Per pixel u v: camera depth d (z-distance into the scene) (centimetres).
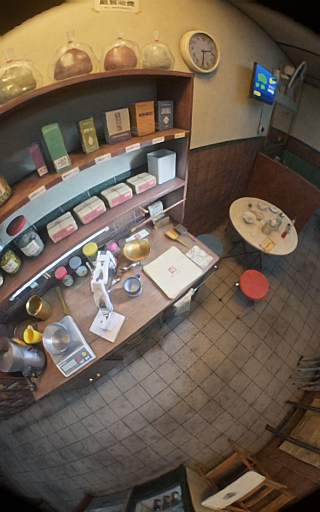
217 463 75.7
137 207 73.6
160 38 27.1
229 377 130.9
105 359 93.6
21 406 83.3
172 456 86.0
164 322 163.4
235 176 166.9
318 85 74.6
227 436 94.8
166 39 28.3
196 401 120.3
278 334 148.9
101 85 38.3
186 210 147.0
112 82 39.5
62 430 94.0
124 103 50.5
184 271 95.2
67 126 44.2
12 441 62.3
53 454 70.8
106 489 50.9
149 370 138.8
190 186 126.2
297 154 208.6
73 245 62.0
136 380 133.2
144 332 123.7
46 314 79.5
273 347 141.9
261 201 147.3
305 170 212.6
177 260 99.2
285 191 164.7
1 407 57.7
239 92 76.0
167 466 78.2
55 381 62.8
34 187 38.6
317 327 145.0
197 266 96.8
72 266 86.1
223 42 34.2
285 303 167.6
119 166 74.8
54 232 58.9
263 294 130.0
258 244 123.2
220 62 48.6
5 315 74.2
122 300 88.8
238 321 161.5
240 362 138.0
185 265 97.3
